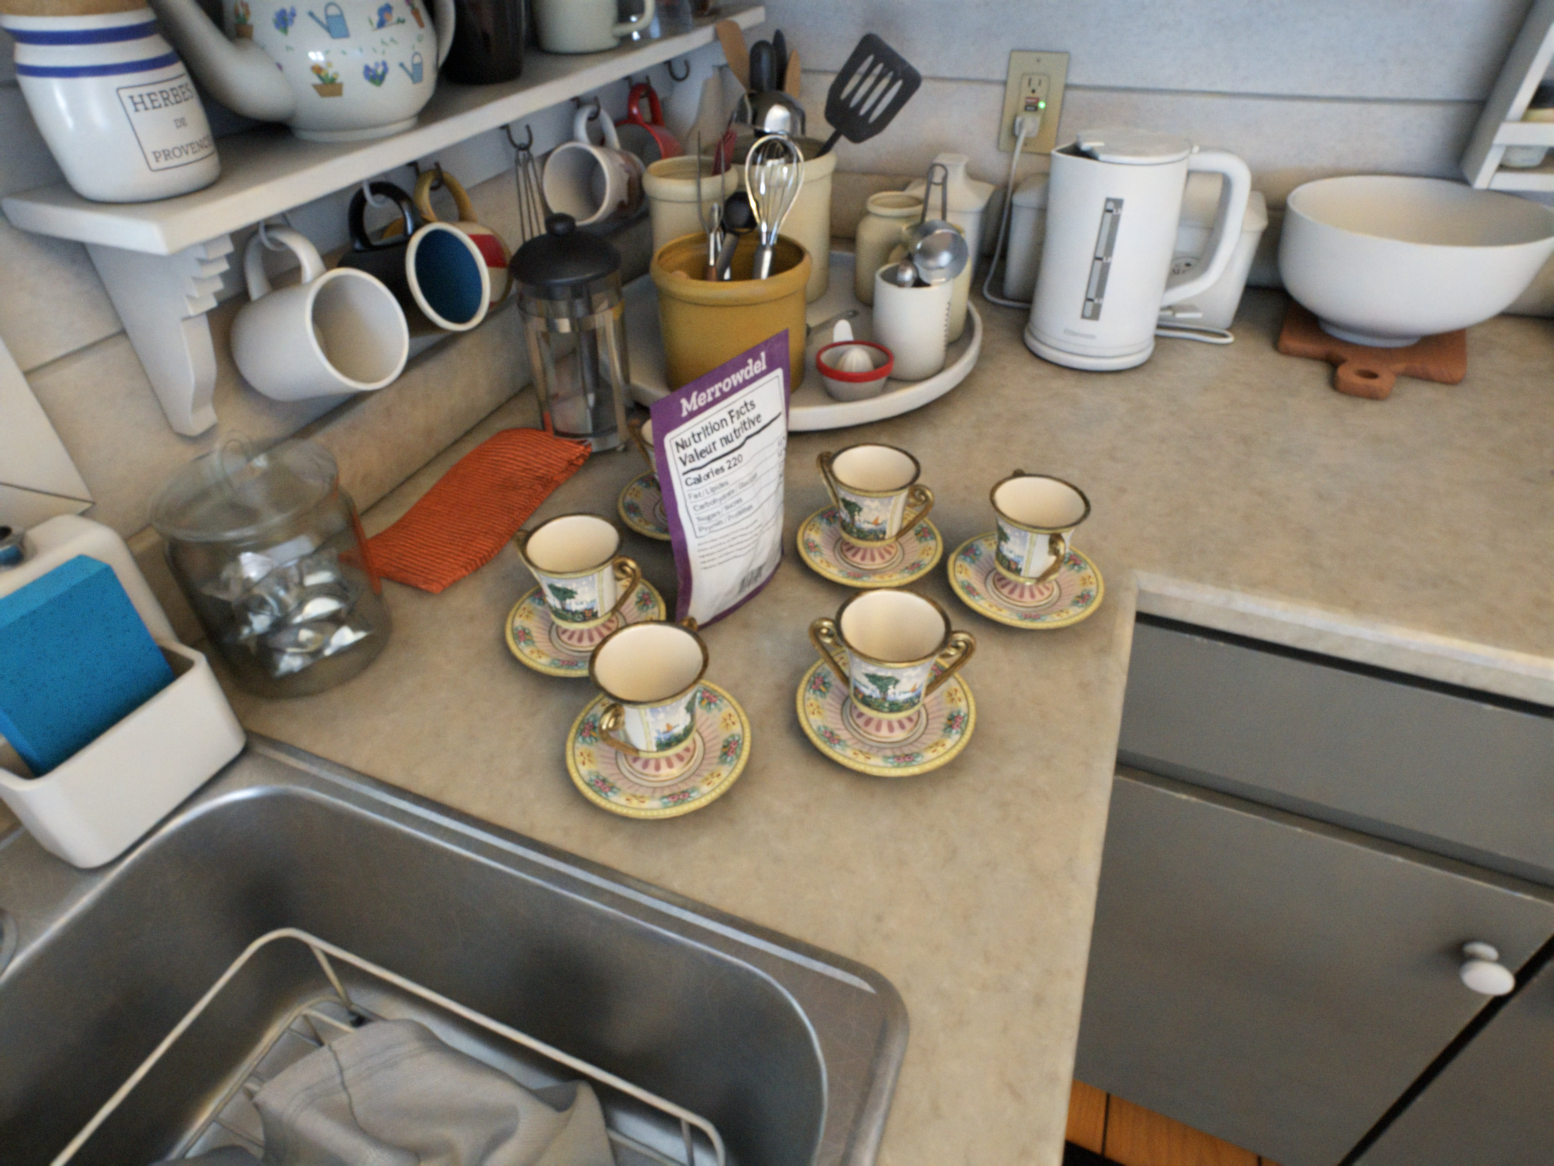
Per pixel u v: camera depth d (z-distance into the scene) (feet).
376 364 2.153
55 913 1.622
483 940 1.844
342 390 2.035
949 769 1.838
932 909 1.597
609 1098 1.924
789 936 1.553
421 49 1.929
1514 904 2.492
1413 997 2.829
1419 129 3.310
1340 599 2.216
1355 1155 3.419
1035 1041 1.418
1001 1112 1.340
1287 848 2.690
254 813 1.853
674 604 2.259
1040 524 2.211
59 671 1.570
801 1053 1.477
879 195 3.427
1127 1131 3.984
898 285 2.821
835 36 3.886
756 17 3.474
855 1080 1.368
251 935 1.975
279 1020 2.067
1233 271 3.286
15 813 1.639
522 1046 2.001
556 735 1.933
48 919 1.614
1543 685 2.066
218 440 2.189
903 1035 1.419
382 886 1.902
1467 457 2.700
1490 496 2.541
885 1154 1.301
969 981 1.495
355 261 2.246
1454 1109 3.038
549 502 2.625
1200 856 2.845
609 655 1.760
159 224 1.556
